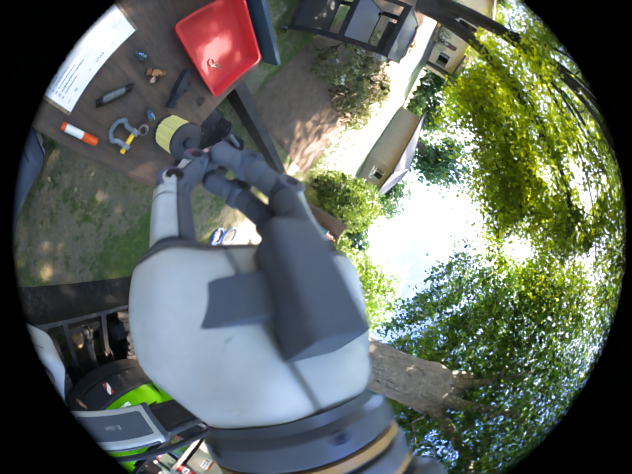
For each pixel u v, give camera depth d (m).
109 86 0.163
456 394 3.594
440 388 3.568
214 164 0.130
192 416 0.237
